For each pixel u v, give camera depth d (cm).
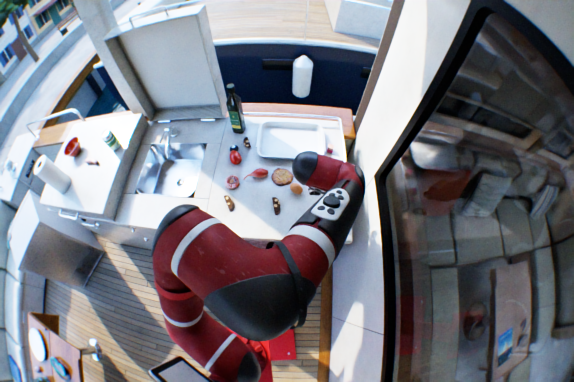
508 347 85.2
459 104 275.2
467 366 122.7
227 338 50.0
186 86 102.4
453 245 133.4
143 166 103.3
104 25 65.8
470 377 116.1
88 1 49.9
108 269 161.0
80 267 140.1
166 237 27.0
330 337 147.2
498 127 108.2
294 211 94.7
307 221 35.9
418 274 82.4
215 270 24.8
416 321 73.7
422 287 82.6
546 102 63.8
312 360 139.2
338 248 35.2
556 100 57.9
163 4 261.5
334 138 111.6
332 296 161.2
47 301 134.3
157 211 93.2
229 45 234.4
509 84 67.7
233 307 23.0
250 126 114.1
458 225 139.3
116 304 148.2
